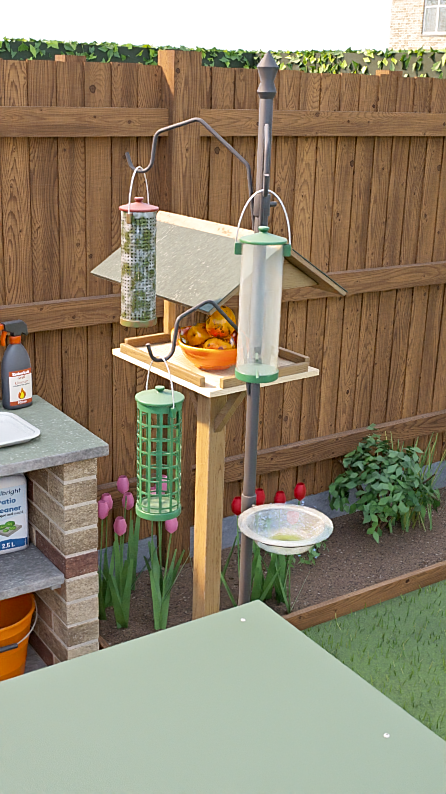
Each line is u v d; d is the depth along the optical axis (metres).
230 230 2.240
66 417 2.929
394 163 3.832
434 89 3.839
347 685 1.516
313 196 3.659
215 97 3.293
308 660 1.579
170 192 3.226
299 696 1.485
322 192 3.672
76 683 1.498
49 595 2.957
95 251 3.206
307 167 3.601
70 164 3.070
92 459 2.756
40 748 1.349
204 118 3.242
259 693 1.489
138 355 2.355
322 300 3.830
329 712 1.449
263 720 1.426
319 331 3.867
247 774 1.312
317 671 1.550
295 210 3.621
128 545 3.484
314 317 3.827
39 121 2.925
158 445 1.936
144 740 1.373
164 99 3.169
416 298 4.118
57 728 1.392
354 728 1.414
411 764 1.342
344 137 3.656
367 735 1.400
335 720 1.431
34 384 3.224
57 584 2.816
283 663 1.569
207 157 3.350
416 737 1.399
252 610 1.724
